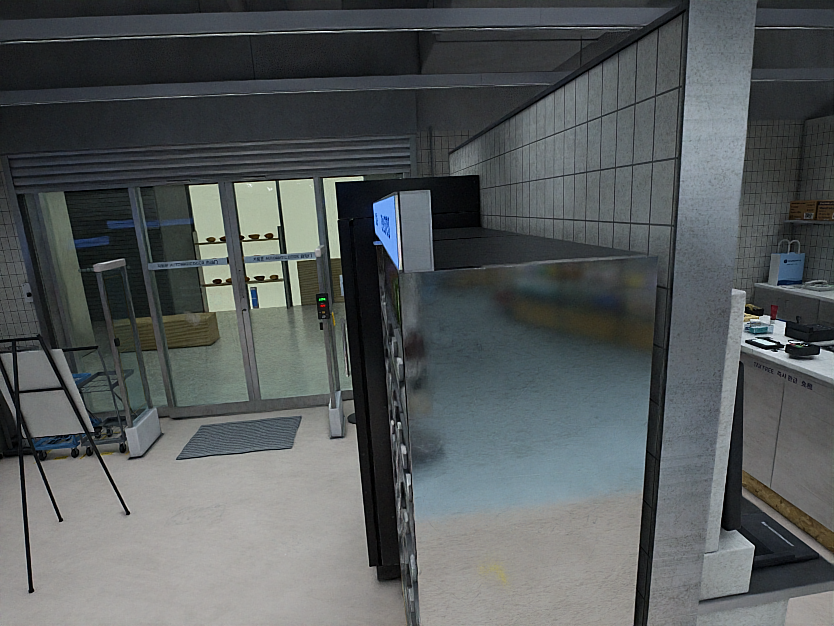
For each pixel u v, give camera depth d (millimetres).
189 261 4141
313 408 4501
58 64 3631
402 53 3906
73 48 3619
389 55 3898
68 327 4189
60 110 3512
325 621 2144
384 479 2215
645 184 821
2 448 3892
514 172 1510
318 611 2201
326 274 3964
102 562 2586
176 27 1945
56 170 3710
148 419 3897
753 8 680
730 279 771
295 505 3020
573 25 2138
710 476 854
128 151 3748
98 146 3597
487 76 3138
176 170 3815
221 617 2192
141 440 3751
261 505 3038
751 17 682
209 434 4061
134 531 2838
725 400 920
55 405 2640
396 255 731
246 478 3360
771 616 1065
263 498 3112
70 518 2991
